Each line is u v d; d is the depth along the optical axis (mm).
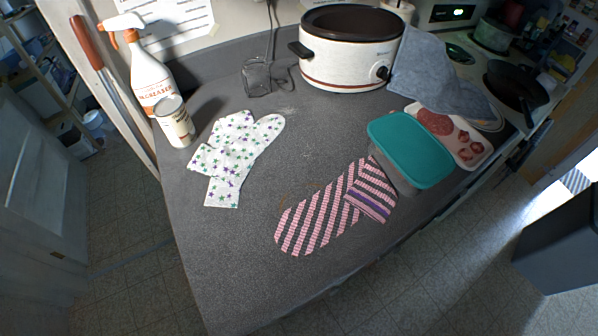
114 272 1125
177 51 539
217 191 430
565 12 884
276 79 632
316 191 434
